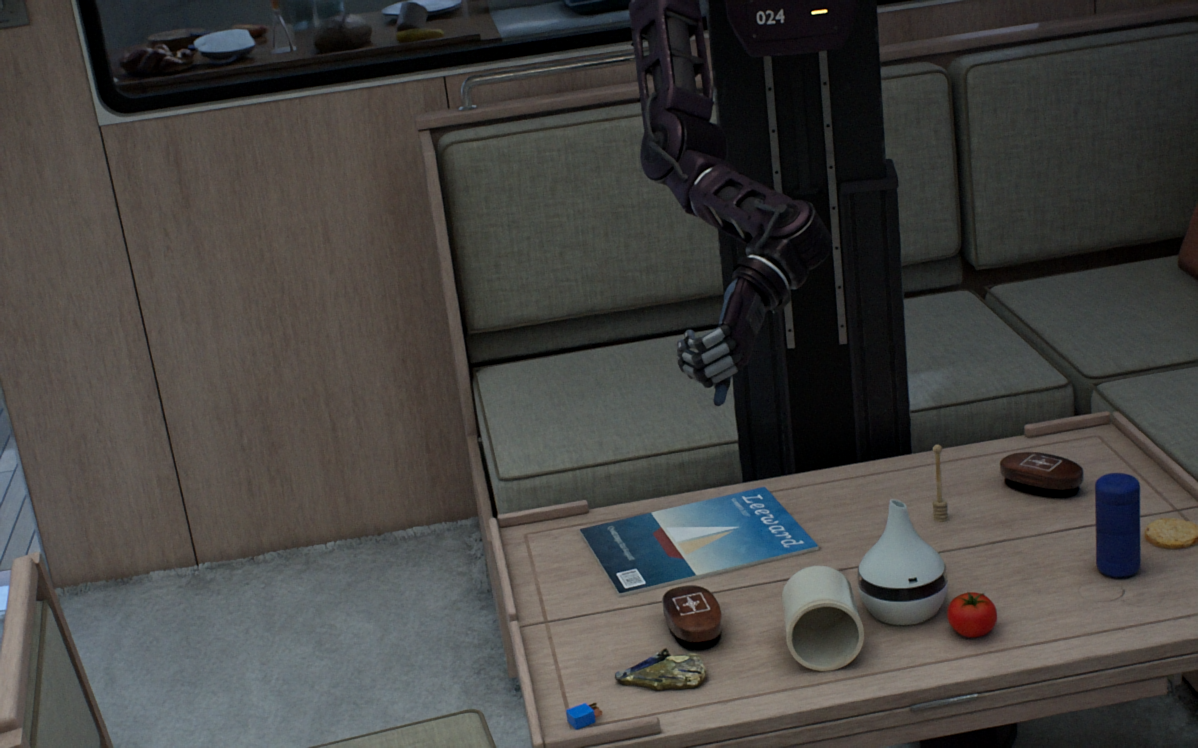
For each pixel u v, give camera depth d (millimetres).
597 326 3485
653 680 2108
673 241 3403
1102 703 2099
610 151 3339
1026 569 2277
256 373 3633
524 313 3406
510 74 3369
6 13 3309
